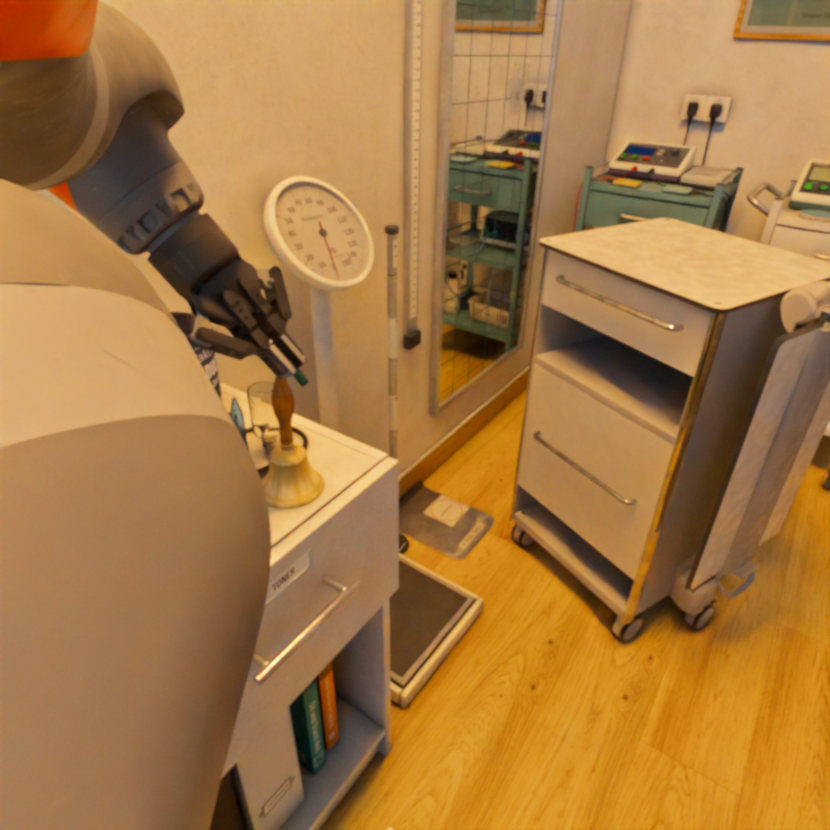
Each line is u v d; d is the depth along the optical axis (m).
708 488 1.316
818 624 1.533
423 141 1.417
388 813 1.127
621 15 2.165
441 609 1.456
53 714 0.092
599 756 1.230
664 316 1.090
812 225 1.743
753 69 2.101
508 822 1.120
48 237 0.132
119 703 0.099
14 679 0.090
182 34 0.863
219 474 0.135
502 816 1.129
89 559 0.103
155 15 0.824
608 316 1.201
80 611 0.099
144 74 0.460
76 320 0.123
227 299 0.590
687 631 1.502
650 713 1.313
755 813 1.148
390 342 1.374
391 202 1.388
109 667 0.100
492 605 1.551
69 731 0.093
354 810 1.129
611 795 1.167
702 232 1.381
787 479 1.274
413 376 1.724
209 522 0.126
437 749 1.231
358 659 1.103
